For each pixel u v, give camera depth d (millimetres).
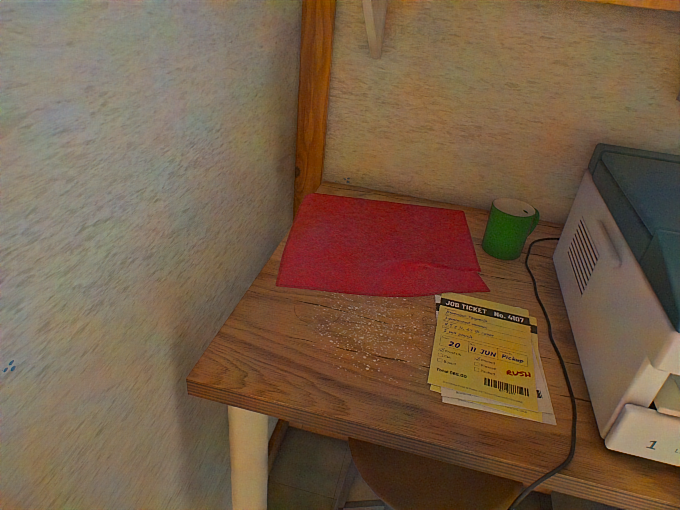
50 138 405
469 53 950
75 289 473
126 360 589
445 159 1067
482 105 993
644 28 865
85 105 437
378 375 636
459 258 903
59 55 397
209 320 819
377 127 1066
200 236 721
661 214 571
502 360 678
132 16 475
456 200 1108
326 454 1546
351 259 866
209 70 648
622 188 656
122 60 474
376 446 869
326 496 1428
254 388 599
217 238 784
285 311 730
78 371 503
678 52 871
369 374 636
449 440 560
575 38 897
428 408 597
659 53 879
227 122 734
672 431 520
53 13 383
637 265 568
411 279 829
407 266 846
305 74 1028
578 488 540
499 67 950
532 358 687
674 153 955
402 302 776
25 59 367
